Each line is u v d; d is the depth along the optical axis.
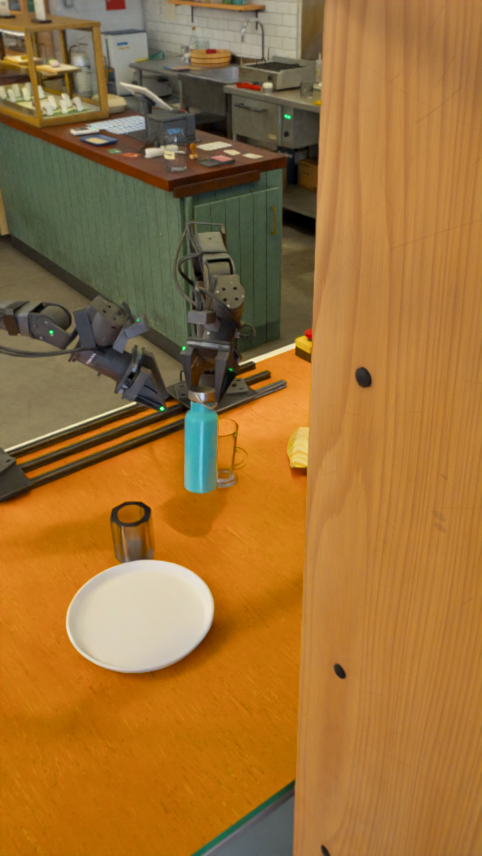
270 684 1.287
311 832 0.920
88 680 1.302
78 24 4.007
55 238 4.562
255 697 1.266
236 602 1.447
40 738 1.209
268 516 1.658
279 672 1.308
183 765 1.165
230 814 1.098
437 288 0.469
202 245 1.701
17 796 1.128
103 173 3.763
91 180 3.899
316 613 0.729
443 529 0.539
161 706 1.255
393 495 0.572
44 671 1.320
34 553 1.574
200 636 1.361
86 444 1.880
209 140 3.798
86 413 3.404
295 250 5.095
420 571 0.577
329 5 0.463
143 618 1.407
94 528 1.636
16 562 1.552
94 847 1.063
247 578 1.500
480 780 0.604
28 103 4.531
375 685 0.685
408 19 0.421
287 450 1.846
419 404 0.516
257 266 3.621
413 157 0.450
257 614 1.420
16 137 4.530
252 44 5.933
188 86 5.757
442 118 0.424
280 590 1.471
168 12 6.676
